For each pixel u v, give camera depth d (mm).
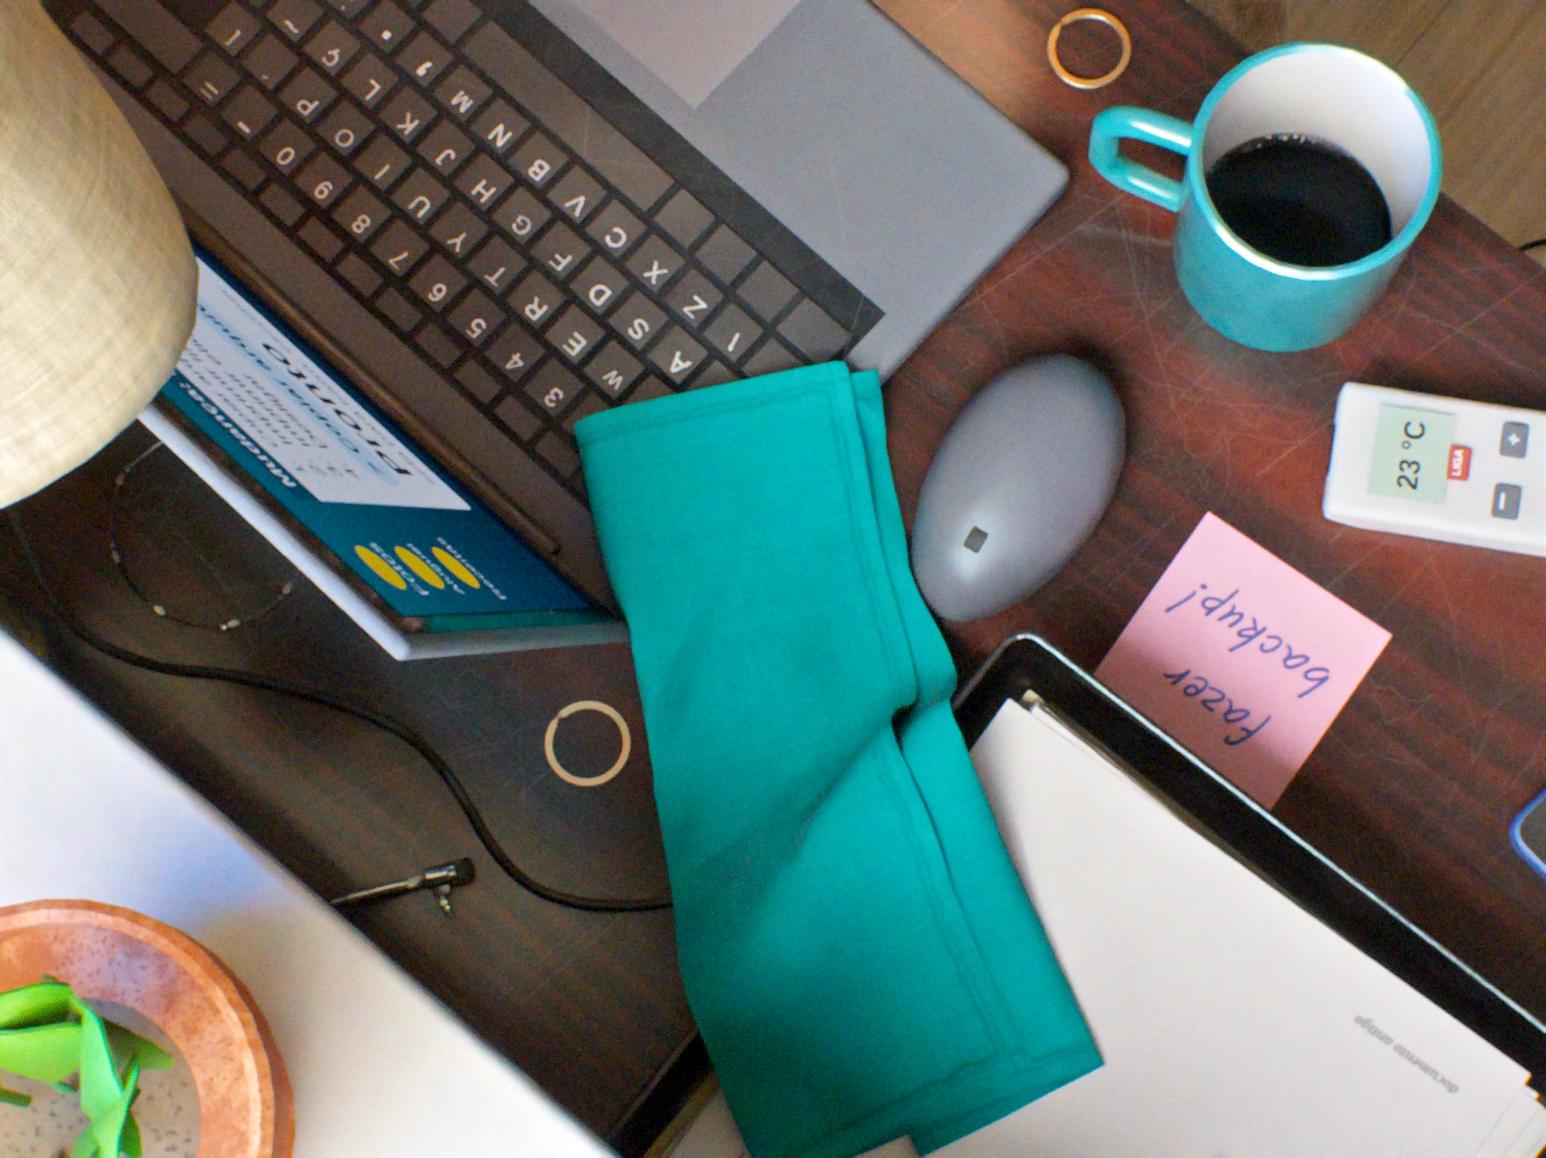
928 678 1053
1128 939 1022
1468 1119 1004
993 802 1034
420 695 1078
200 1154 783
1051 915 1025
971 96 1094
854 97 1096
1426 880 1047
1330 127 1067
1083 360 1071
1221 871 1025
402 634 841
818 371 1067
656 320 1081
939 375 1093
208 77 1108
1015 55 1116
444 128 1100
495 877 1064
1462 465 1055
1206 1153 1006
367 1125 850
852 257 1083
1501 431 1059
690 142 1095
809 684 1059
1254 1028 1014
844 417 1070
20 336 712
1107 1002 1018
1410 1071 1008
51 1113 786
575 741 1072
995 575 1049
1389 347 1086
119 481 1097
